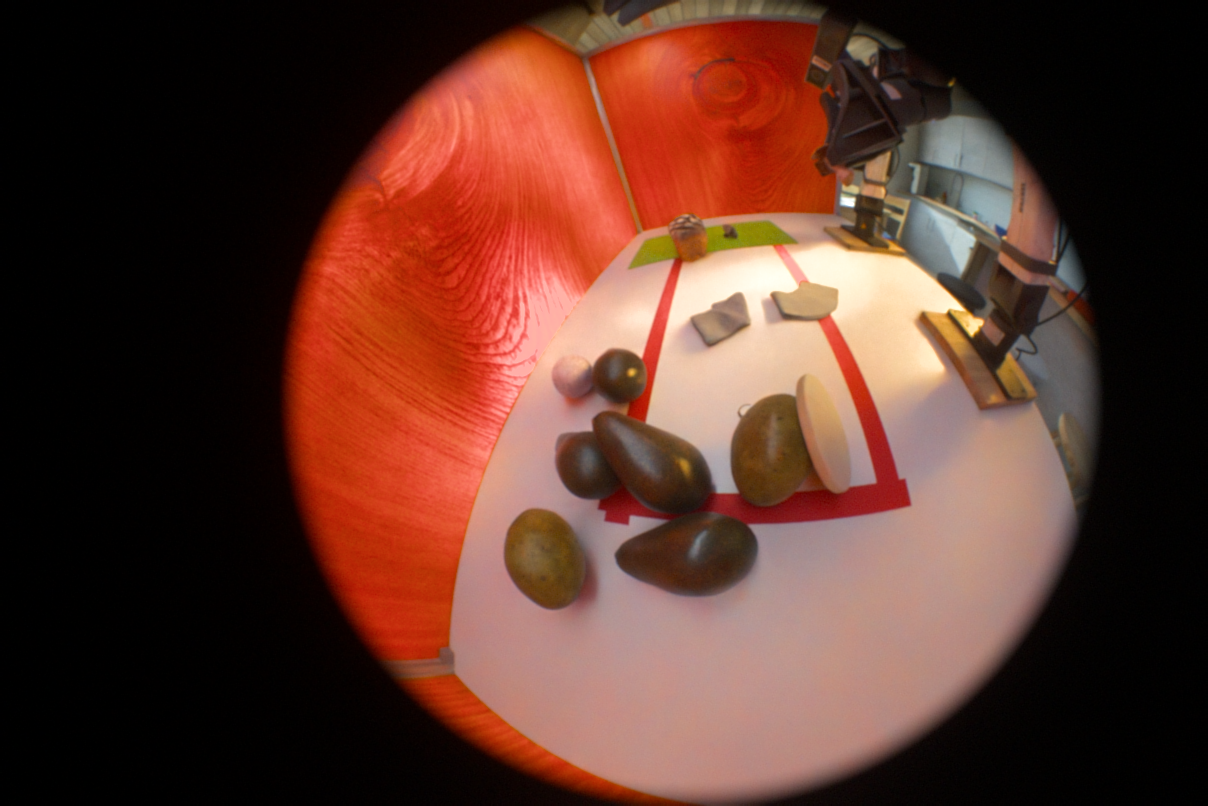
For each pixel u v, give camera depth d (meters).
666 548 0.120
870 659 0.074
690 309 0.376
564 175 0.377
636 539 0.147
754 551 0.121
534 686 0.084
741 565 0.112
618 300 0.459
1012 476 0.098
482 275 0.247
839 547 0.142
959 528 0.106
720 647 0.114
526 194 0.289
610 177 0.594
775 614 0.123
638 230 0.854
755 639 0.114
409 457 0.143
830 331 0.285
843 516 0.156
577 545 0.157
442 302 0.188
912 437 0.175
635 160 0.616
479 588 0.151
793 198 0.699
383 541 0.080
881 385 0.219
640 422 0.181
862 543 0.138
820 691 0.070
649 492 0.151
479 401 0.261
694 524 0.129
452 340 0.212
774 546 0.157
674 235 0.455
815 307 0.316
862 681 0.063
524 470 0.246
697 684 0.095
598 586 0.157
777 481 0.136
